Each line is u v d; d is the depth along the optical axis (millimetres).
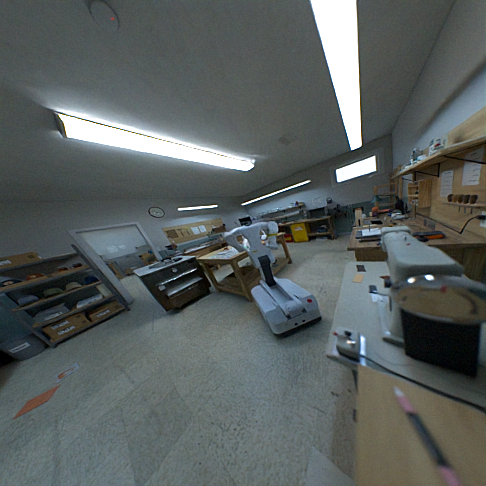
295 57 976
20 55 675
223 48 832
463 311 277
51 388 1291
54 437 915
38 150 1234
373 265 991
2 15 562
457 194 932
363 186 3416
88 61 751
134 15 638
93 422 947
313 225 4563
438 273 332
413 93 1604
